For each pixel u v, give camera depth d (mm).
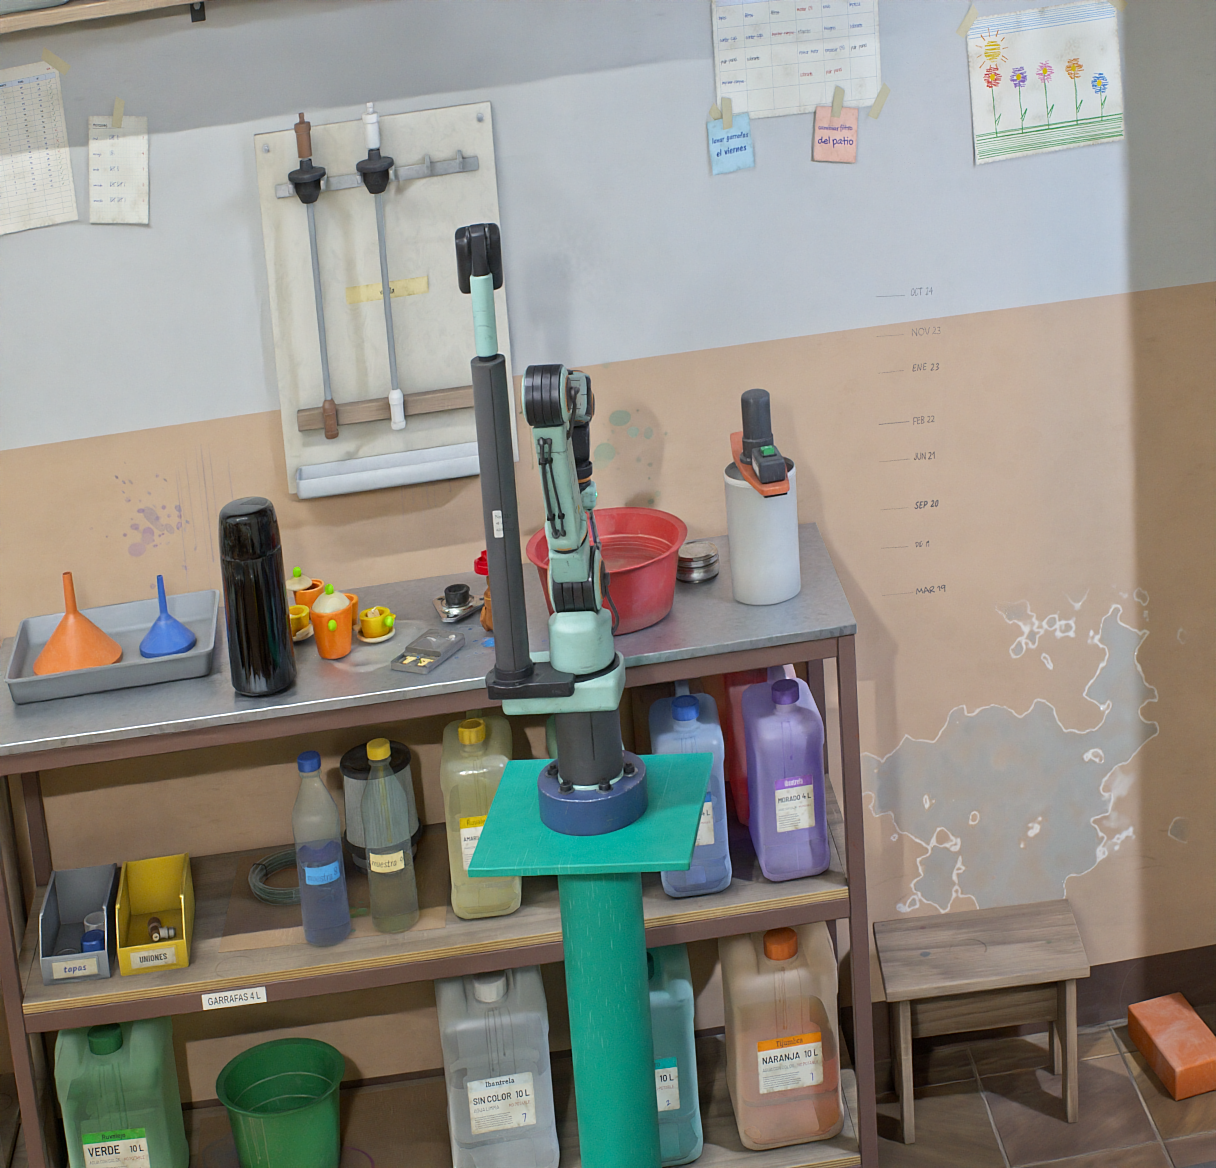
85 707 4296
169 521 4605
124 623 4575
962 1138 4692
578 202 4522
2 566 4602
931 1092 4841
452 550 4656
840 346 4617
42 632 4564
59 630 4421
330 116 4454
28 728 4244
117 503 4590
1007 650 4778
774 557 4339
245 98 4436
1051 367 4655
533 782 4067
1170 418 4694
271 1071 4708
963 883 4883
